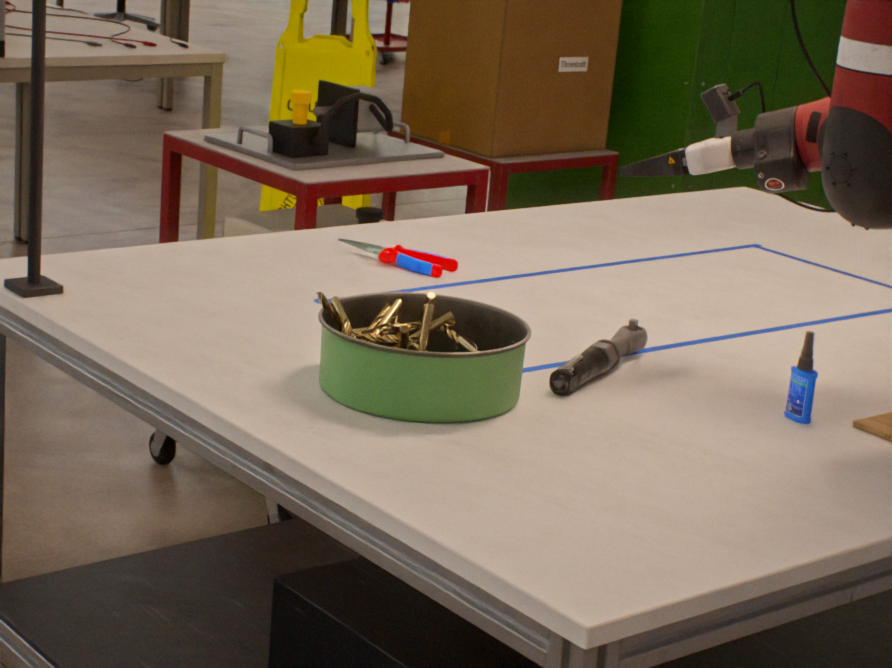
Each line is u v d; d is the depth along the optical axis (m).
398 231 2.888
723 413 2.108
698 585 1.618
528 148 4.830
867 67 1.872
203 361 2.140
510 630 1.613
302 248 2.725
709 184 5.076
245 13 11.776
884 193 1.903
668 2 4.951
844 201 1.930
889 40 1.856
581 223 3.057
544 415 2.048
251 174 3.335
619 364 2.267
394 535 1.721
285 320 2.338
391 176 3.324
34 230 2.347
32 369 4.289
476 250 2.804
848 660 2.584
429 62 4.907
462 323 2.189
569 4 4.781
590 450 1.945
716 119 2.185
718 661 2.545
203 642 2.472
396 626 2.263
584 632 1.518
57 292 2.369
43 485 3.587
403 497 1.767
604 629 1.528
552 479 1.849
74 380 4.235
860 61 1.876
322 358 2.056
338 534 1.816
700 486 1.865
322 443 1.898
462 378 1.975
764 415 2.113
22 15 4.906
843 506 1.843
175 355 2.155
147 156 6.904
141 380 2.089
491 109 4.728
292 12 4.452
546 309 2.496
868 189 1.905
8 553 3.259
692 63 4.908
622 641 1.565
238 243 2.723
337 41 4.453
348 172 3.315
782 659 2.569
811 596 1.740
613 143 5.179
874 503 1.859
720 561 1.676
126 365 2.114
